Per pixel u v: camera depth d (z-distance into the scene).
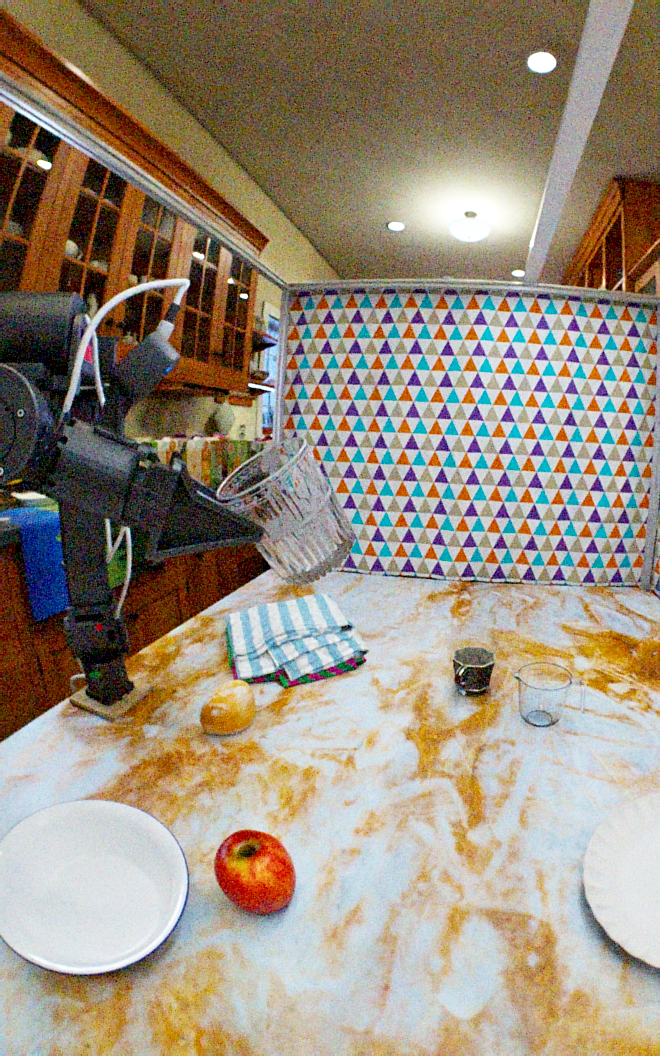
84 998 0.081
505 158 2.446
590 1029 0.135
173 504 0.242
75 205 0.982
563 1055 0.117
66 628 0.385
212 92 1.607
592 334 1.048
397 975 0.186
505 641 0.768
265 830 0.309
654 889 0.249
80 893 0.164
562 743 0.478
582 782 0.407
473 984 0.181
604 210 2.898
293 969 0.175
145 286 0.232
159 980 0.126
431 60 1.581
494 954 0.208
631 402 1.051
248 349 2.405
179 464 0.223
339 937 0.213
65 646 0.897
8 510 0.887
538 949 0.211
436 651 0.717
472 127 2.137
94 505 0.225
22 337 0.181
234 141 2.104
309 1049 0.112
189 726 0.434
